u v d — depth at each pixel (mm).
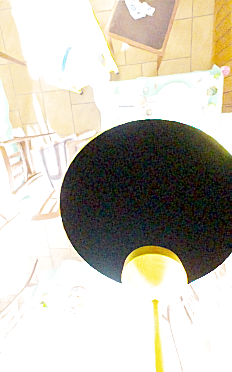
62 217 451
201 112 1201
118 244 296
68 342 1865
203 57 1734
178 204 297
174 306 2673
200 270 325
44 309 1674
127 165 335
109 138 374
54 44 747
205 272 367
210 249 318
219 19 1521
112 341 1853
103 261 340
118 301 1749
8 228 2605
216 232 322
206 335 2208
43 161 1732
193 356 2933
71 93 1968
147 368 3149
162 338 194
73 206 395
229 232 352
